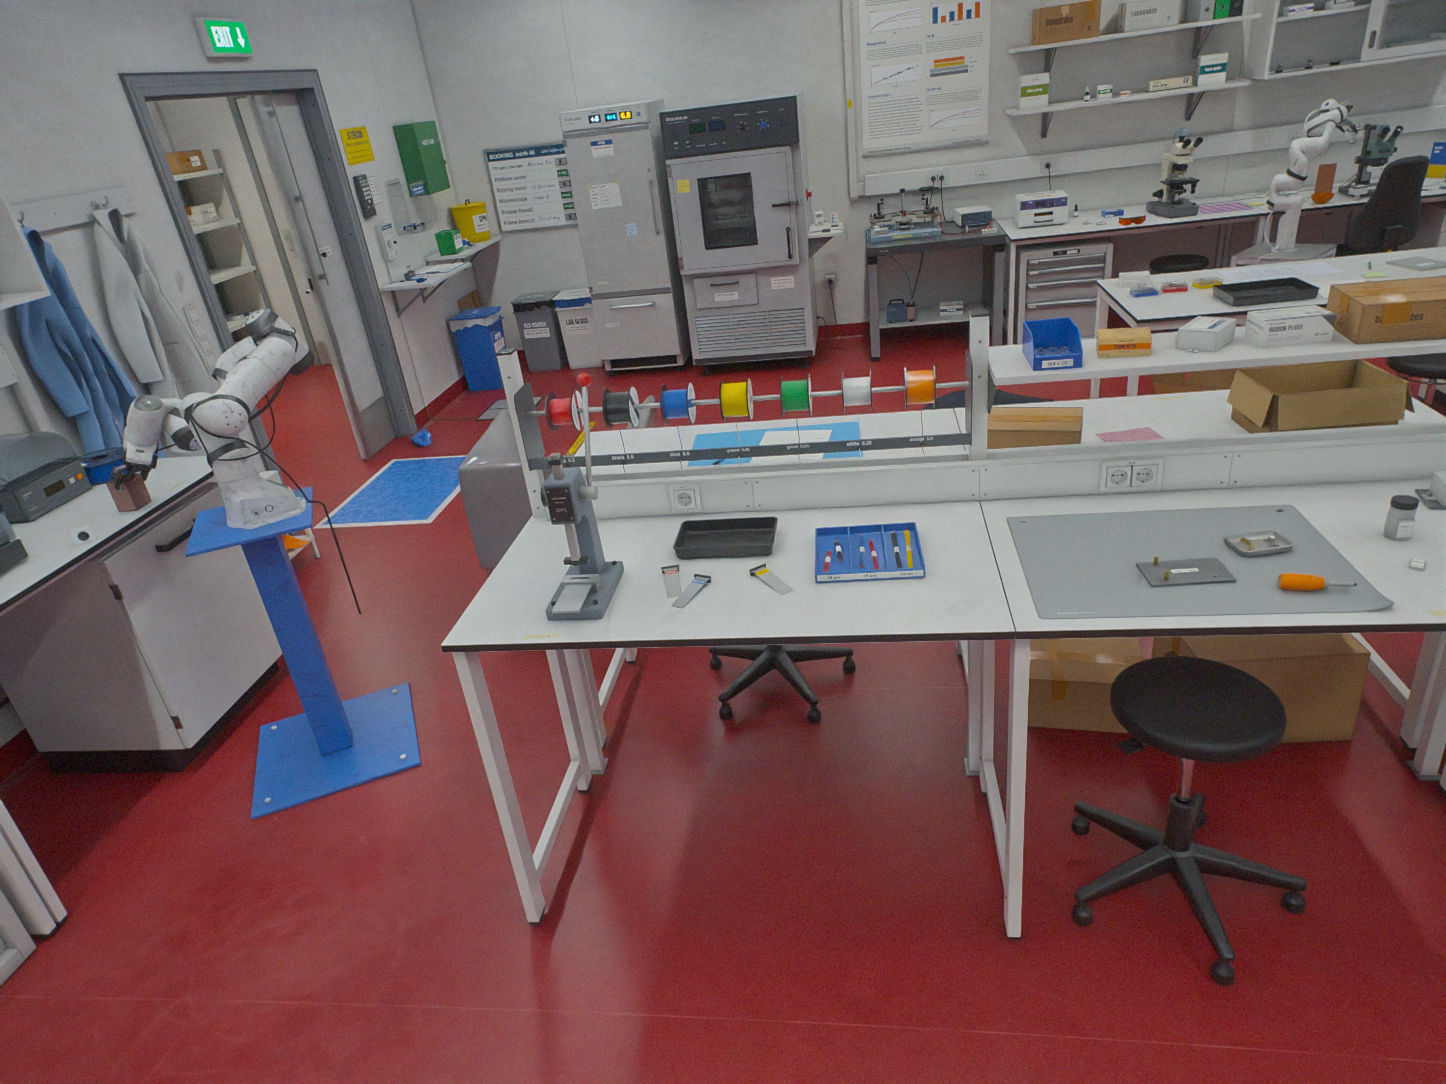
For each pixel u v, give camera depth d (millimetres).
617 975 2291
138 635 2978
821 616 1951
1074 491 2309
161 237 4157
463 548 4585
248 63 4808
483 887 2596
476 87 6765
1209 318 2180
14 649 3069
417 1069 2137
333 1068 2166
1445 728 2504
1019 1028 2057
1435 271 4208
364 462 5891
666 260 6482
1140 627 1788
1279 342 2081
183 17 4374
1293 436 2250
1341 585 1809
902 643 3416
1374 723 2781
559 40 6554
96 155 3841
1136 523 2151
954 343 6727
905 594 1992
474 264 7354
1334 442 2183
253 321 2820
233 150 7606
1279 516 2105
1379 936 2167
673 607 2055
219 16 4616
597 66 6595
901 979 2193
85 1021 2371
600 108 6098
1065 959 2194
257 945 2514
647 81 6595
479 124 6876
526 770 3020
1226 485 2253
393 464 5785
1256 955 2154
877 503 2395
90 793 3191
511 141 6899
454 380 6953
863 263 6959
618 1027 2167
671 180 6031
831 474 2375
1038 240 6067
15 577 2620
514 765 3050
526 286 7378
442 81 6778
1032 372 2131
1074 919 2277
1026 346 2209
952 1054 2021
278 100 5199
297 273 7986
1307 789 2580
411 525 4913
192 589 3212
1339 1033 1980
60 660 3066
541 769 3016
